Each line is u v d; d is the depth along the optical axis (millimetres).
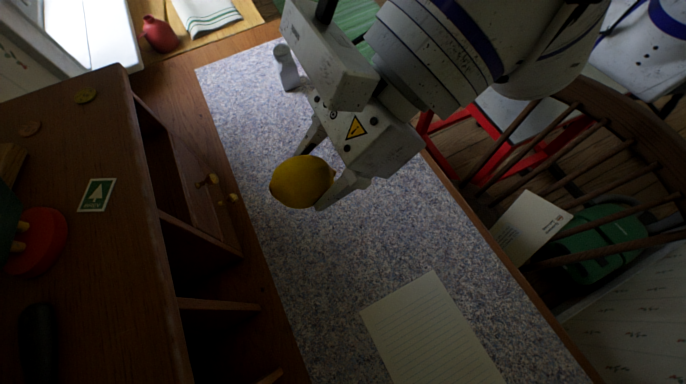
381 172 239
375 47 187
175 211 364
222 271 492
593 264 967
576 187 1212
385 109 206
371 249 494
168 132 423
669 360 545
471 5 155
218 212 474
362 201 535
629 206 1262
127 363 196
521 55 181
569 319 962
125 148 278
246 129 625
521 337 425
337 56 141
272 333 446
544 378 401
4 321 213
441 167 1172
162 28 727
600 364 645
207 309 293
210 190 488
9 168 258
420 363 416
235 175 575
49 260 226
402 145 217
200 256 407
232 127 629
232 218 535
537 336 424
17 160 266
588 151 1393
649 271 986
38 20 706
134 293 217
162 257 234
